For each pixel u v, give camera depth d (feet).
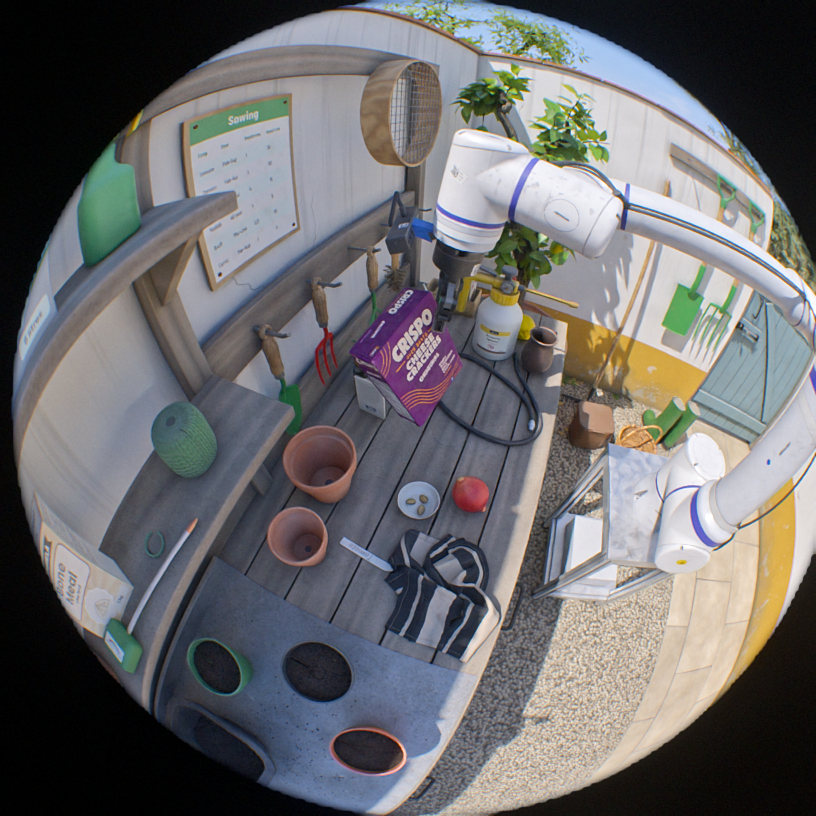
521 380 3.079
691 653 3.297
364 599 1.904
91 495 0.948
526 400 2.918
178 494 1.097
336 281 2.649
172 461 1.018
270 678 1.465
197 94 0.523
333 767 1.044
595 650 3.762
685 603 4.022
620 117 2.977
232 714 1.185
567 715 3.062
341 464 2.407
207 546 1.029
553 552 4.373
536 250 4.416
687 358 5.580
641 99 2.431
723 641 3.184
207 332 1.559
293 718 1.293
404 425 2.748
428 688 1.544
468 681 1.578
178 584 0.876
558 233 1.202
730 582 4.062
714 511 1.644
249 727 1.146
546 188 1.084
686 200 3.490
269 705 1.324
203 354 1.403
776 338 4.032
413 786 0.972
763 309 3.902
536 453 2.639
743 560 4.295
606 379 6.875
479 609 1.780
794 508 3.396
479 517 2.297
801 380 3.927
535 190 1.103
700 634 3.512
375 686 1.533
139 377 1.188
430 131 2.201
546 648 3.869
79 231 0.381
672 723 2.125
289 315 2.041
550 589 3.778
